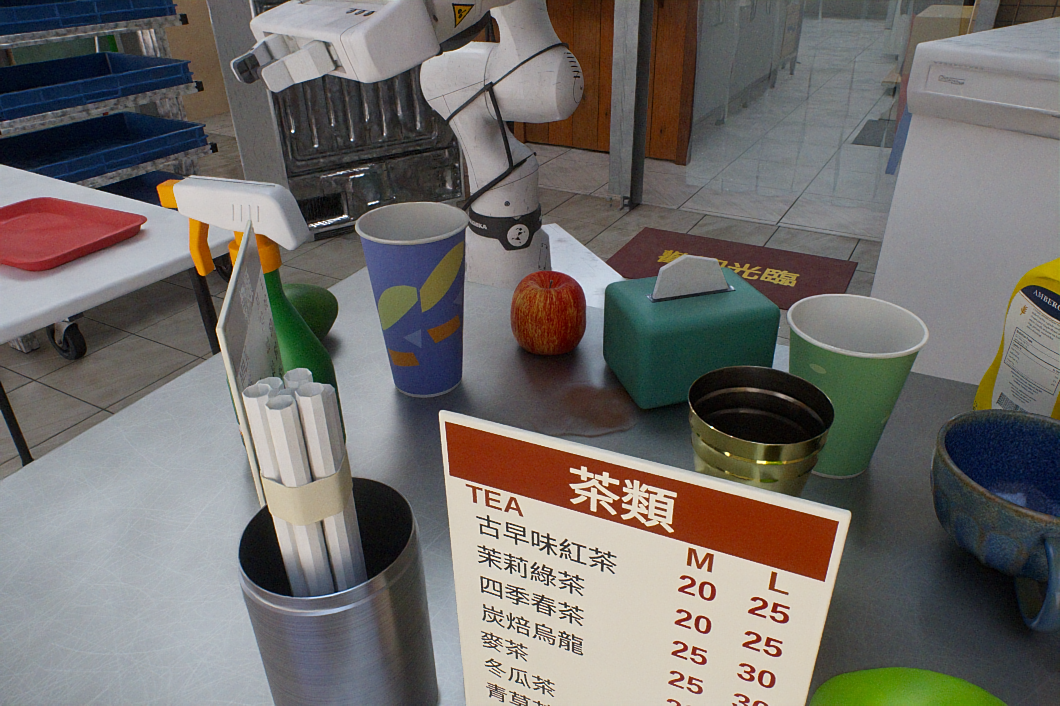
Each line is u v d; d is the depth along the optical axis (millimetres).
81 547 534
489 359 748
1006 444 534
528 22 1070
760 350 661
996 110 1333
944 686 332
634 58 2889
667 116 3709
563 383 707
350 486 348
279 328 554
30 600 494
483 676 354
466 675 360
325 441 319
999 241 1419
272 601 333
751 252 2788
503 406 676
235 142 4281
